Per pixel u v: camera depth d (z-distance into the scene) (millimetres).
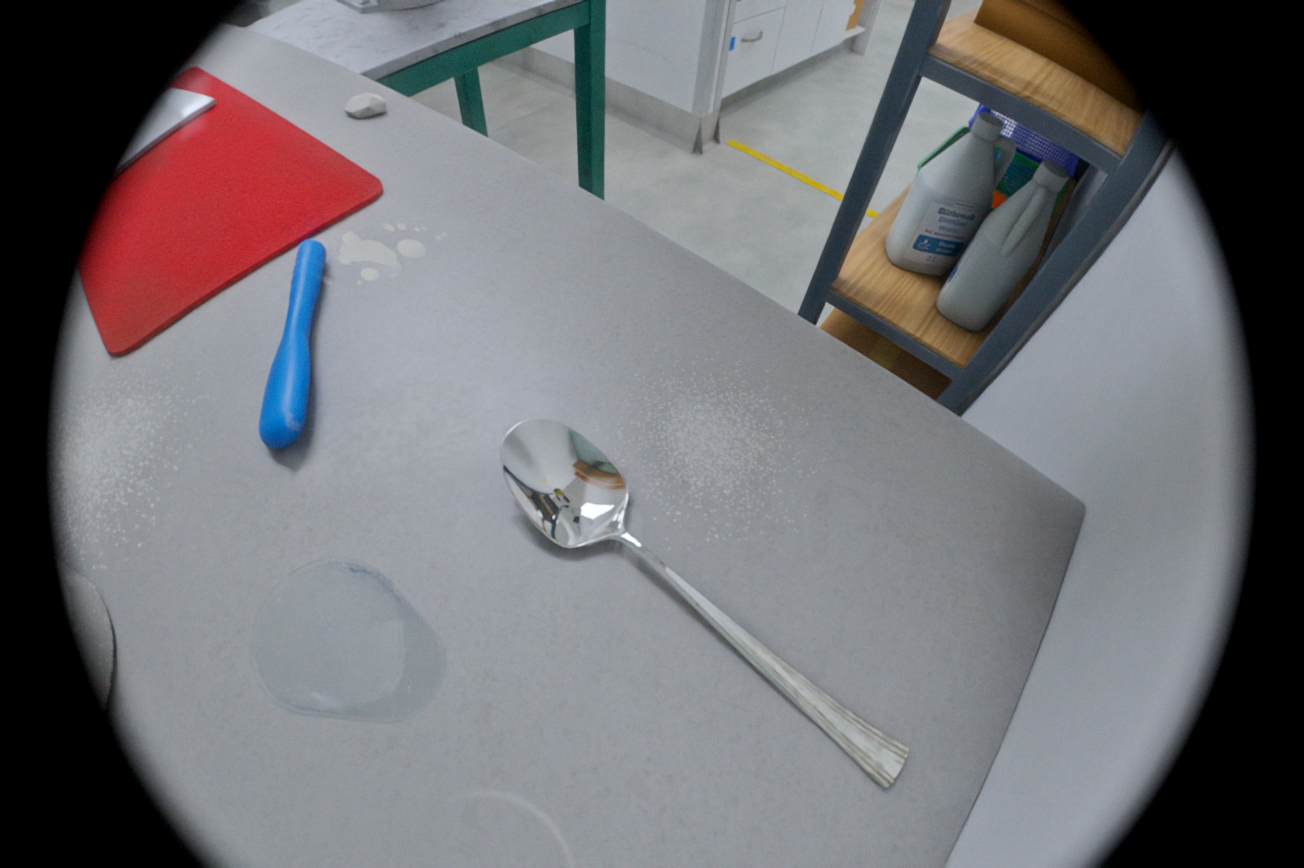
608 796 183
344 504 233
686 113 1938
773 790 187
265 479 235
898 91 614
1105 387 336
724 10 1624
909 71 589
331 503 232
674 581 216
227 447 242
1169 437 218
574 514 237
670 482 251
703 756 192
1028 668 215
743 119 2207
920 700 206
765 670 205
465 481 243
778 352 299
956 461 269
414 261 318
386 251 320
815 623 221
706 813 182
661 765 189
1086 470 290
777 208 1867
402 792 177
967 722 202
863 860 175
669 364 289
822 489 255
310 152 371
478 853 169
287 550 219
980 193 782
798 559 235
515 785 182
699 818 181
